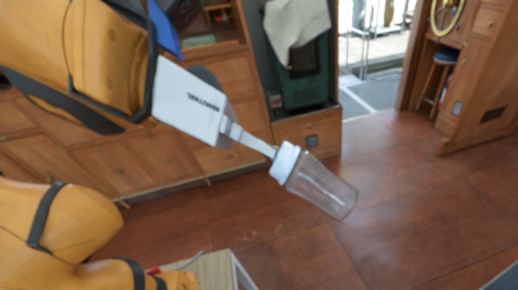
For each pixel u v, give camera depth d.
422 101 2.446
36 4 0.165
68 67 0.185
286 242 1.487
